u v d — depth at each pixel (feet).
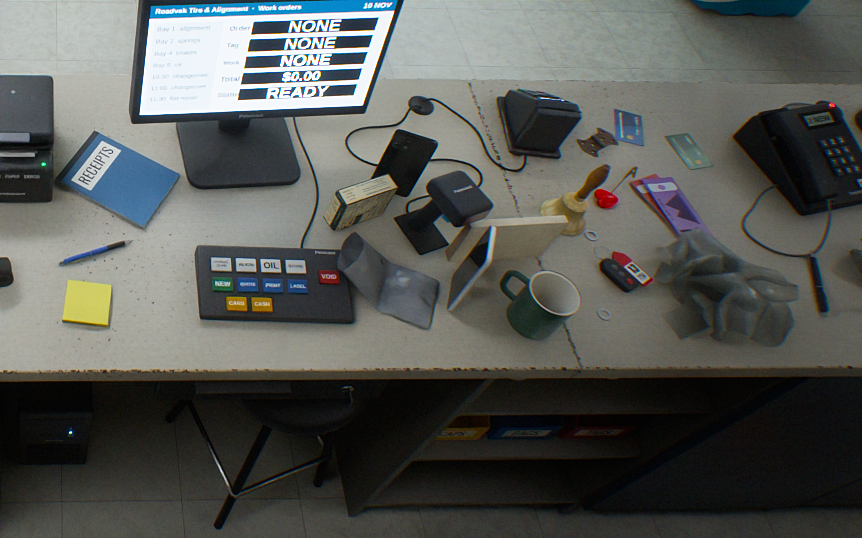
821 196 5.335
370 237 5.194
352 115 5.777
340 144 5.620
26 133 4.962
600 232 5.298
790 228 5.387
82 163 5.382
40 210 5.196
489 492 7.072
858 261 5.198
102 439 7.538
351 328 4.821
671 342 4.865
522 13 11.150
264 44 4.810
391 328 4.833
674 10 11.329
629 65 10.667
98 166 5.374
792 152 5.456
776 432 5.724
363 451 6.929
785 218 5.432
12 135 4.948
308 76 5.007
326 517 7.232
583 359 4.775
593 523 7.308
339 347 4.748
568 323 4.907
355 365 4.688
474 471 7.170
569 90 6.014
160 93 4.984
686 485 6.597
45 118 5.032
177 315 4.818
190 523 7.150
